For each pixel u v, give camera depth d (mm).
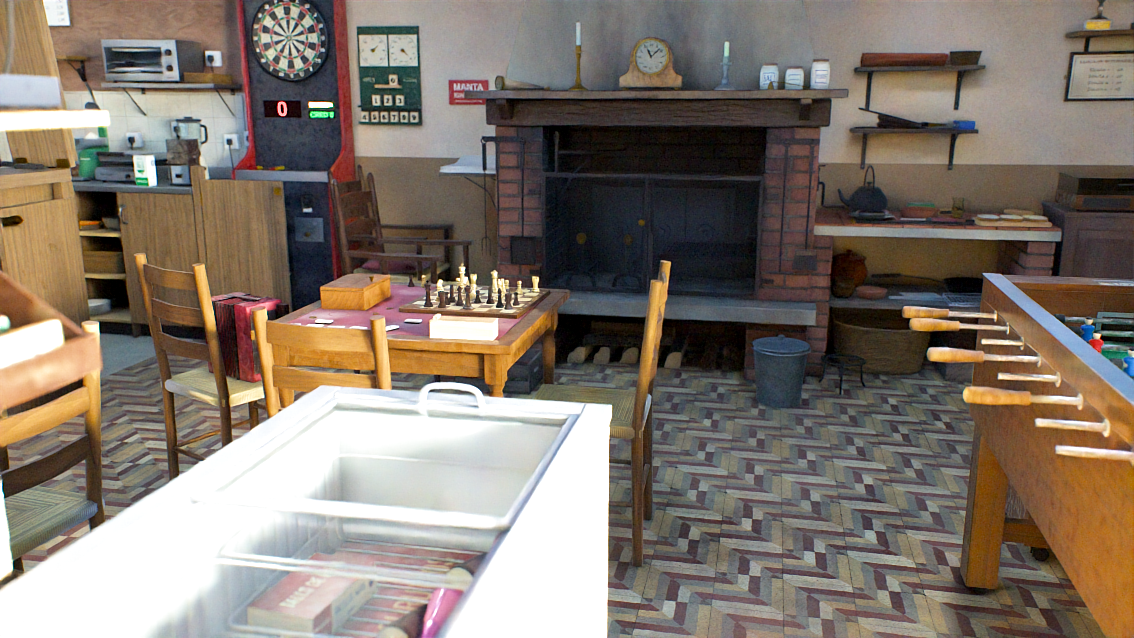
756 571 2907
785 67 4558
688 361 5173
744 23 4582
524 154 4813
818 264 4756
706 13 4616
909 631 2593
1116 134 4845
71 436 4059
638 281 4954
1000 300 2512
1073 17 4768
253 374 3253
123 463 3762
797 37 4536
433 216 5725
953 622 2638
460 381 4659
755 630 2591
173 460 3368
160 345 3257
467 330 2703
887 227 4631
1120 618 1612
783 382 4372
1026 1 4795
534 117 4719
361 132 5701
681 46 4653
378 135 5682
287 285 5392
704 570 3155
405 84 5562
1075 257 4646
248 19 5565
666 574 2887
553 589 1333
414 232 5775
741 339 5422
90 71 5991
